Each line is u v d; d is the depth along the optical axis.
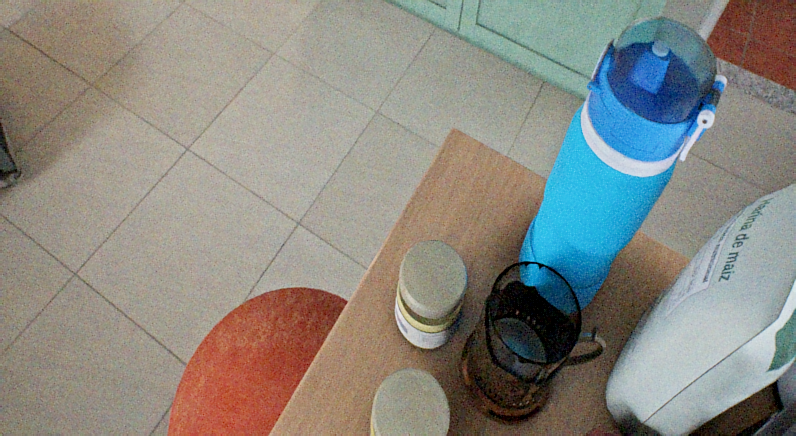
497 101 1.867
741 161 1.781
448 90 1.883
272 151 1.719
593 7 1.583
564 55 1.738
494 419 0.437
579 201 0.380
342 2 2.094
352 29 2.019
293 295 0.774
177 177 1.654
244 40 1.967
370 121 1.800
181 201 1.612
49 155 1.676
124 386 1.337
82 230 1.549
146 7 2.035
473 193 0.552
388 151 1.738
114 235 1.546
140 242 1.538
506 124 1.817
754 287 0.304
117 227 1.561
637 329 0.458
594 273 0.436
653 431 0.412
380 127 1.786
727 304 0.309
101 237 1.541
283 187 1.653
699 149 1.799
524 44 1.797
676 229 1.636
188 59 1.908
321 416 0.437
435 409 0.373
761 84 1.965
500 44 1.841
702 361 0.334
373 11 2.075
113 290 1.462
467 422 0.439
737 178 1.744
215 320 1.432
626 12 1.537
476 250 0.519
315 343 0.740
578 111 0.378
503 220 0.538
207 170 1.672
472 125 1.808
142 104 1.795
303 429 0.431
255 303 0.765
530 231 0.477
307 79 1.882
